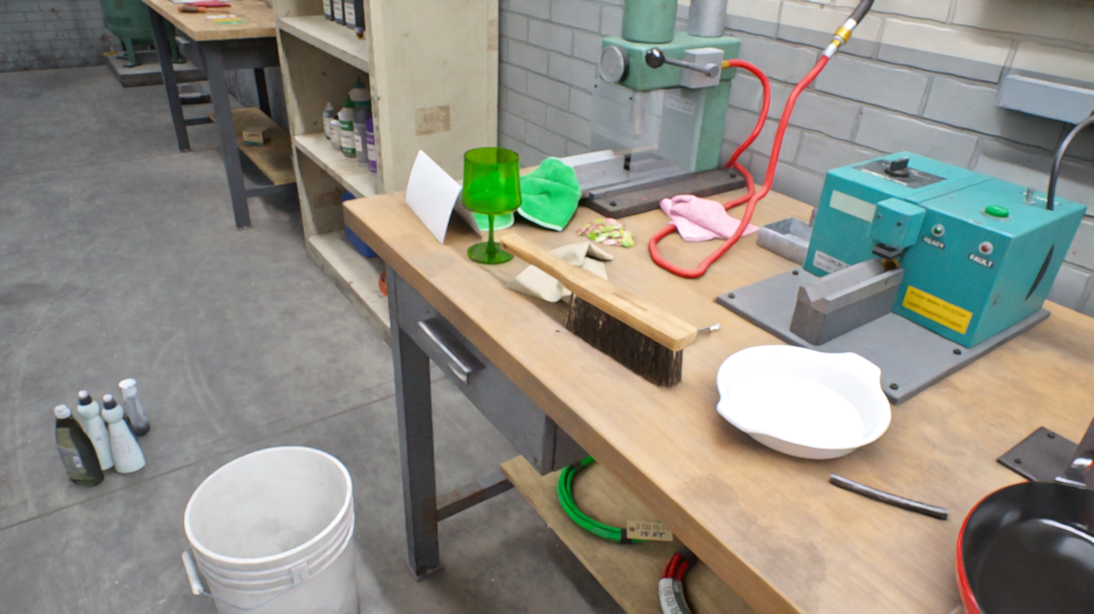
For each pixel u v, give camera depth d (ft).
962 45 3.579
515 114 7.147
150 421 6.858
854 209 3.217
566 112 6.440
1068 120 3.204
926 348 2.950
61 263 9.567
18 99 16.385
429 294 3.418
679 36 4.312
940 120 3.761
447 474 6.404
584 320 2.991
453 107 7.048
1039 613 1.856
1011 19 3.374
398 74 6.575
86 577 5.303
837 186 3.260
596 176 4.297
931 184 3.177
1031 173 3.471
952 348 2.959
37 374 7.425
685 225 3.952
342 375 7.638
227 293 9.058
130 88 17.673
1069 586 1.936
